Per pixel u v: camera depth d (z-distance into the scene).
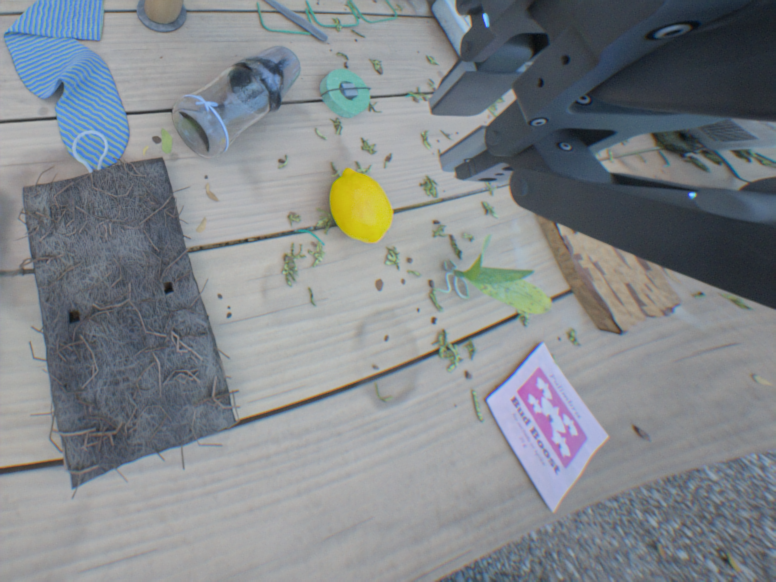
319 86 0.365
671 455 0.239
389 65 0.399
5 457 0.186
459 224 0.313
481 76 0.103
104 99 0.316
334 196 0.279
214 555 0.176
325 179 0.313
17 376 0.210
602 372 0.260
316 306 0.260
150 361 0.211
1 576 0.159
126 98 0.322
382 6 0.451
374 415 0.225
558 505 0.211
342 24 0.415
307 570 0.177
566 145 0.072
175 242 0.250
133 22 0.367
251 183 0.301
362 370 0.240
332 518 0.191
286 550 0.181
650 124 0.059
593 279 0.284
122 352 0.210
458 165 0.114
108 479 0.189
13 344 0.219
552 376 0.247
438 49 0.432
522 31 0.081
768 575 0.864
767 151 0.460
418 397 0.234
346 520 0.191
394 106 0.369
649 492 0.887
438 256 0.293
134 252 0.243
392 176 0.326
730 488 0.934
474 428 0.226
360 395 0.231
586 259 0.290
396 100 0.374
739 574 0.851
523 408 0.232
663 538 0.846
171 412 0.197
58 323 0.213
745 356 0.290
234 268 0.265
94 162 0.286
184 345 0.215
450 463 0.214
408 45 0.424
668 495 0.893
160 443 0.188
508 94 0.416
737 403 0.268
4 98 0.303
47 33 0.336
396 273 0.281
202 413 0.201
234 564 0.175
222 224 0.280
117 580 0.165
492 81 0.104
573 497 0.215
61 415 0.189
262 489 0.196
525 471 0.217
